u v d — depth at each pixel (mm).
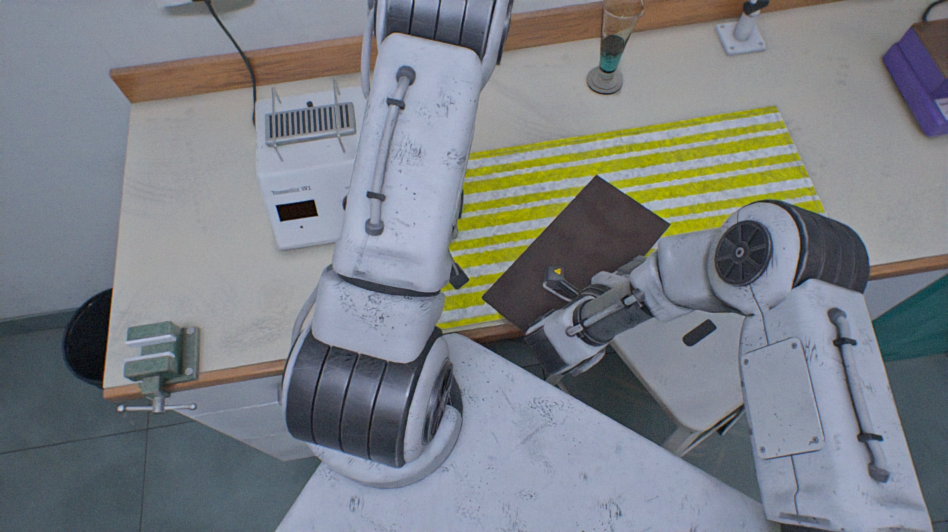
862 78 1075
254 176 1029
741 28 1089
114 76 1042
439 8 403
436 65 408
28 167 1239
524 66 1112
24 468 1706
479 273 937
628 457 533
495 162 1022
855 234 465
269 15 1004
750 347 451
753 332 451
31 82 1053
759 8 1049
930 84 990
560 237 937
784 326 429
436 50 408
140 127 1080
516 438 543
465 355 576
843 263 443
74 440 1734
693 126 1040
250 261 962
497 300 897
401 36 407
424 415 421
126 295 944
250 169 1036
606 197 965
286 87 1108
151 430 1738
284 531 517
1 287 1634
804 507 383
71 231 1456
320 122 912
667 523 511
